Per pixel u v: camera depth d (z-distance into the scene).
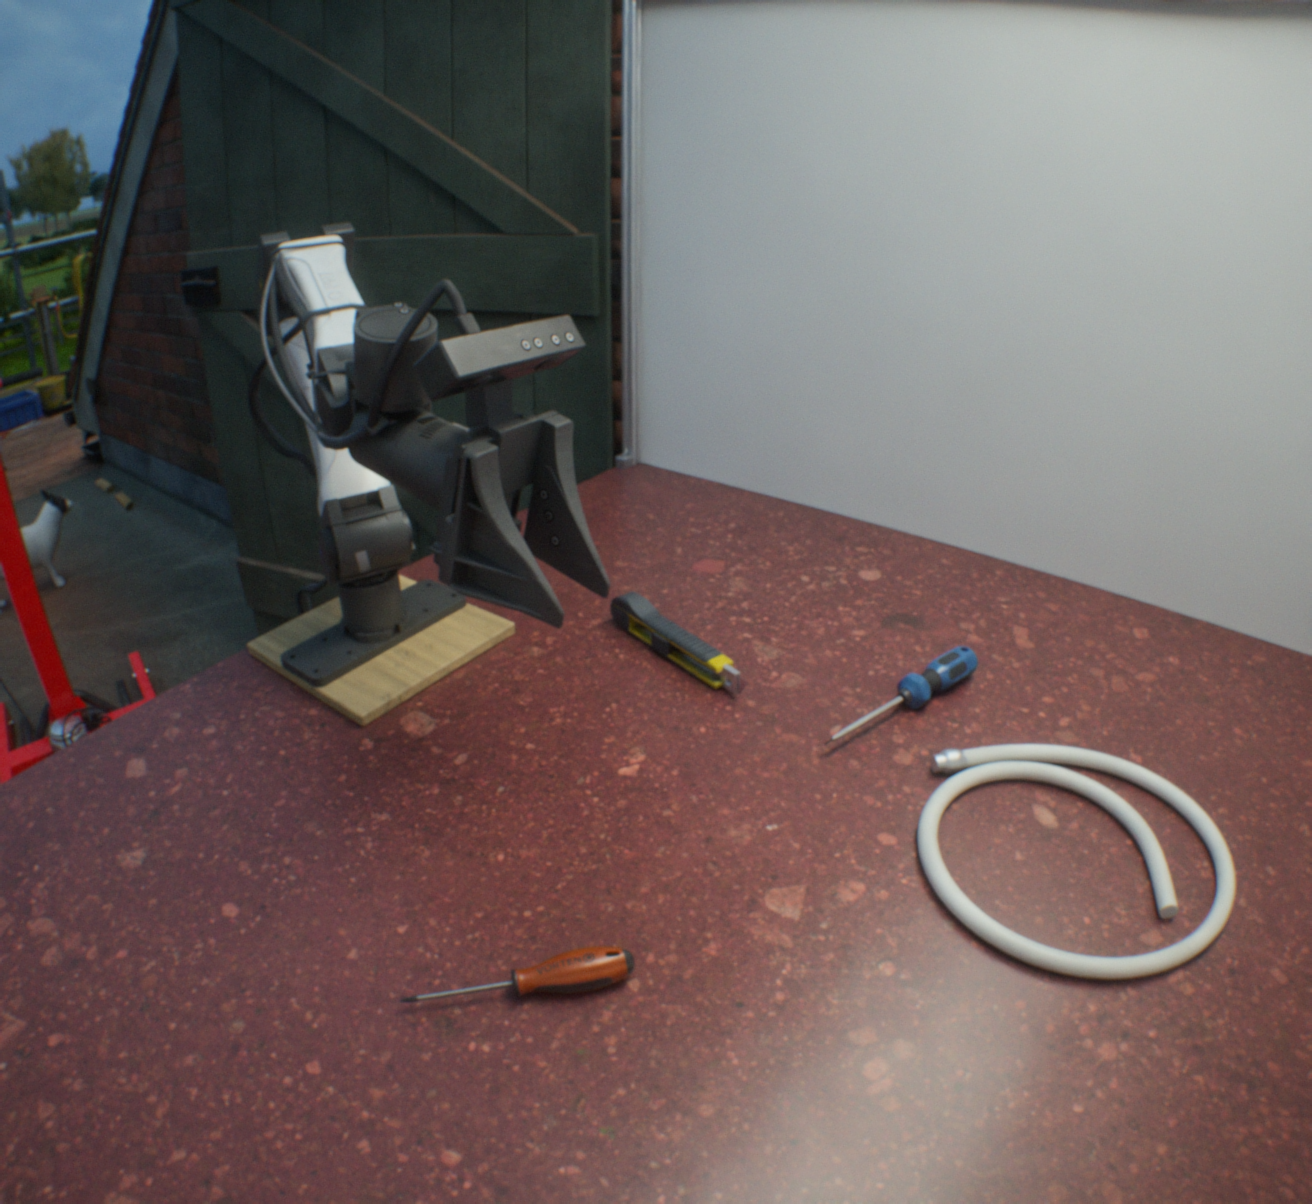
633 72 1.023
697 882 0.586
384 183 1.442
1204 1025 0.446
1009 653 0.849
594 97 1.251
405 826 0.627
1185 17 0.655
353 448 0.585
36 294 4.429
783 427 1.148
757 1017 0.486
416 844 0.611
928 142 0.877
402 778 0.675
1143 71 0.704
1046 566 1.007
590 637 0.871
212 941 0.510
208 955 0.499
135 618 2.356
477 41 1.259
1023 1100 0.419
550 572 0.995
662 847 0.616
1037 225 0.849
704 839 0.624
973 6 0.772
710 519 1.131
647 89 1.044
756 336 1.115
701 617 0.909
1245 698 0.767
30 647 1.554
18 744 1.787
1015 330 0.916
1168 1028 0.449
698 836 0.627
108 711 1.807
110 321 2.935
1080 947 0.518
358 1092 0.424
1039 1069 0.437
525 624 0.892
